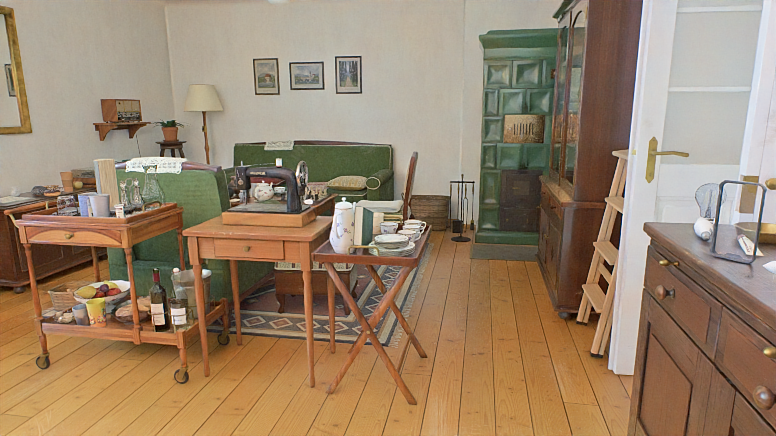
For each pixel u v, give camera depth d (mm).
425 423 1997
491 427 1969
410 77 5335
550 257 3281
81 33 4514
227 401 2159
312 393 2216
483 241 4697
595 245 2722
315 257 1988
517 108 4426
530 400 2152
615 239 2811
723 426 824
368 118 5512
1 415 2069
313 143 5565
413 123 5430
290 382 2307
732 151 2104
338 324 2913
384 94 5424
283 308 3076
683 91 2067
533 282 3626
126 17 5072
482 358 2519
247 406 2121
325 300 3284
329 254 1975
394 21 5246
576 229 2839
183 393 2222
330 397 2184
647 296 1211
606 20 2598
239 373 2389
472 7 4845
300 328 2862
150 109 5488
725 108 2072
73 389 2260
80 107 4530
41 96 4126
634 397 1283
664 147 2128
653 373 1161
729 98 2062
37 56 4078
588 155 2753
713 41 2023
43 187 3800
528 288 3504
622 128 2692
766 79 1196
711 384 870
